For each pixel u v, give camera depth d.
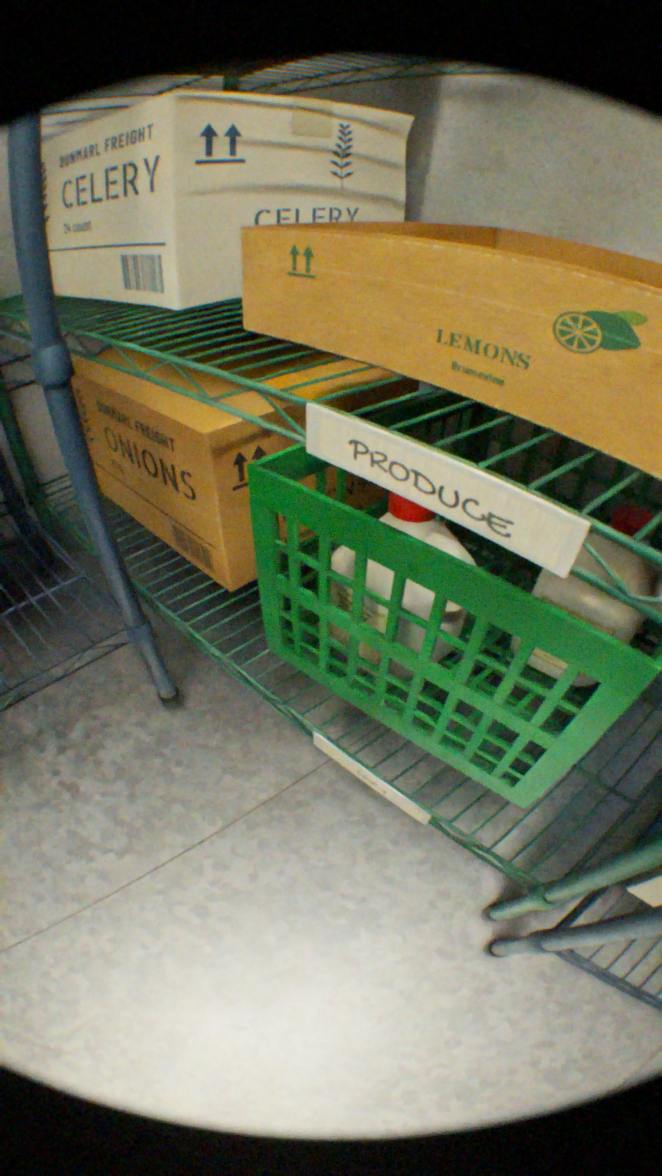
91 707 0.817
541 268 0.202
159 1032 0.443
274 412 0.566
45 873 0.604
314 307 0.317
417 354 0.288
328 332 0.323
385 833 0.685
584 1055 0.406
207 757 0.765
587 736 0.375
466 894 0.615
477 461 0.695
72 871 0.612
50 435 0.898
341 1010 0.488
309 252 0.286
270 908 0.598
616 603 0.503
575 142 0.378
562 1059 0.406
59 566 1.046
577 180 0.423
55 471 0.955
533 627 0.349
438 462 0.241
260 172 0.368
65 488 0.950
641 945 0.531
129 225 0.399
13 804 0.678
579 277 0.193
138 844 0.655
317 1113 0.357
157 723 0.803
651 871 0.424
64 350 0.384
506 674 0.397
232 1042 0.442
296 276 0.308
